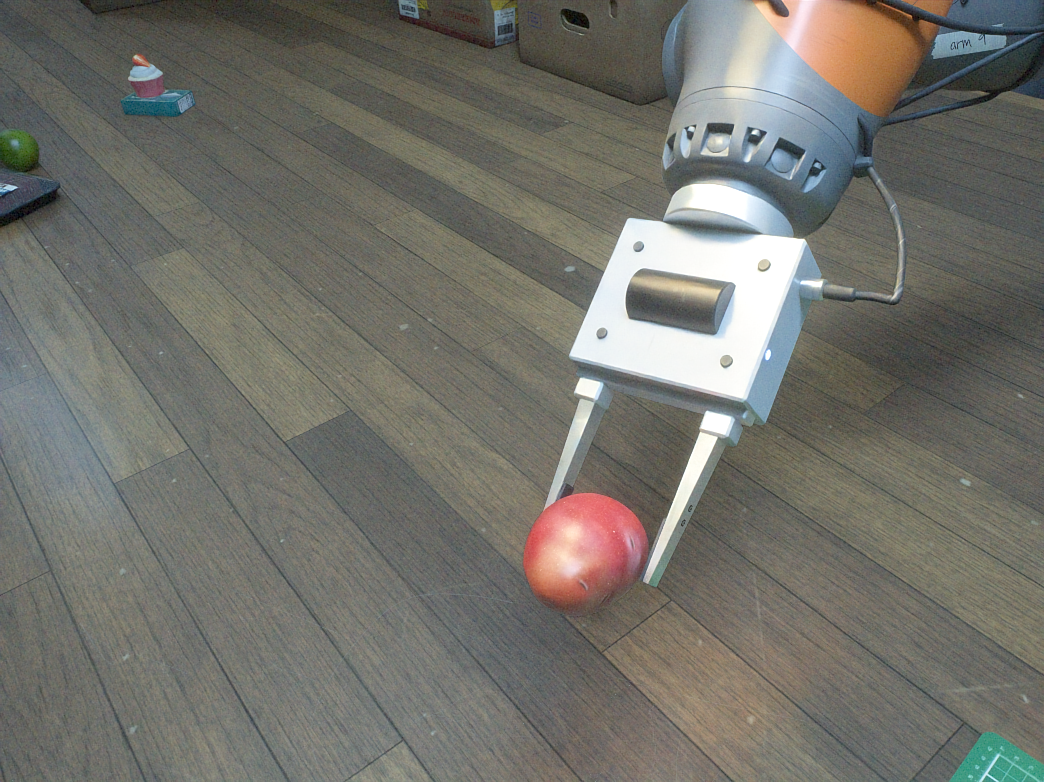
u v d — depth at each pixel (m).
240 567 0.793
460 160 1.505
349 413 0.963
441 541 0.805
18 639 0.741
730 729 0.643
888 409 0.922
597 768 0.624
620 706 0.662
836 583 0.744
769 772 0.615
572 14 1.926
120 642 0.733
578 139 1.552
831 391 0.951
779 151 0.424
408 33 2.143
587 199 1.358
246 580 0.780
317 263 1.239
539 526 0.405
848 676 0.673
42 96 1.899
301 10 2.375
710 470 0.419
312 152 1.567
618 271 0.466
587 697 0.670
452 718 0.661
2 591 0.784
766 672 0.679
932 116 1.553
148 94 1.757
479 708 0.667
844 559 0.764
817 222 0.452
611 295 0.463
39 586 0.787
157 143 1.642
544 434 0.918
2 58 2.151
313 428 0.946
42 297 1.202
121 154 1.607
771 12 0.428
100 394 1.015
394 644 0.717
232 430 0.950
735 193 0.431
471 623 0.730
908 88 0.582
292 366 1.040
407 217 1.340
